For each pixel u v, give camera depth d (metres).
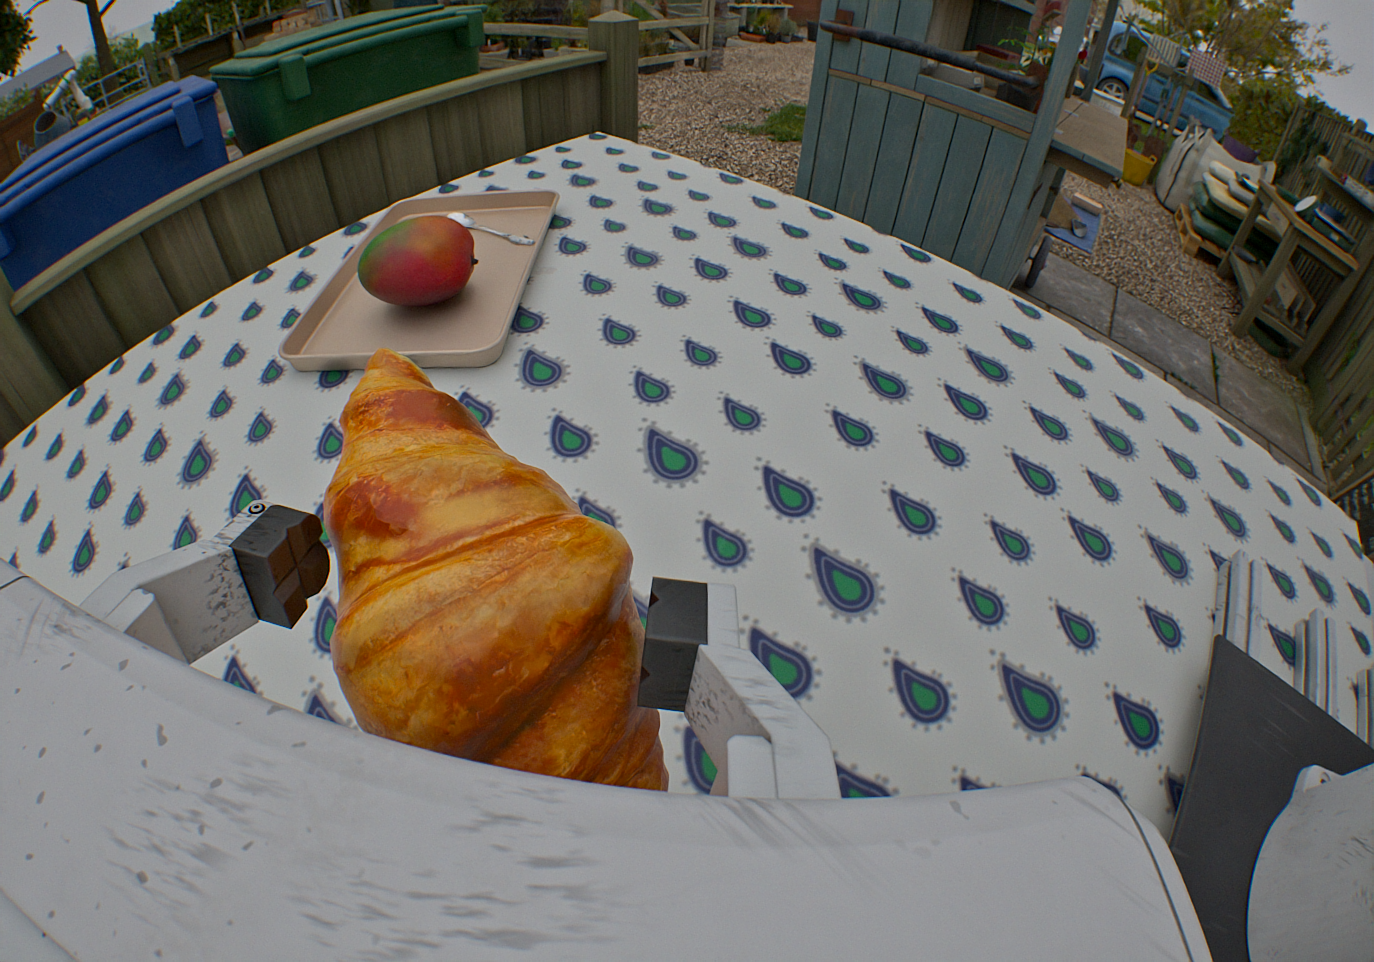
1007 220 1.161
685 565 0.341
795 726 0.067
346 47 0.797
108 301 0.476
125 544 0.296
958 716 0.277
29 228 0.478
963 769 0.255
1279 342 2.245
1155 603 0.324
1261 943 0.116
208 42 5.334
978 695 0.285
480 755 0.078
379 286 0.460
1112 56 7.354
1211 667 0.253
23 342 0.358
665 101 3.867
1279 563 0.343
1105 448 0.433
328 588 0.305
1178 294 2.470
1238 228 2.706
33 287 0.355
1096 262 2.560
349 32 0.867
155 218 0.471
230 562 0.076
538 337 0.488
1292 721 0.212
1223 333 2.236
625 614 0.101
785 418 0.434
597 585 0.093
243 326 0.490
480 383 0.443
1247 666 0.246
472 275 0.556
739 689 0.072
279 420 0.400
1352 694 0.241
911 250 0.653
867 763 0.260
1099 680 0.286
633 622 0.102
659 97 3.955
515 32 4.149
